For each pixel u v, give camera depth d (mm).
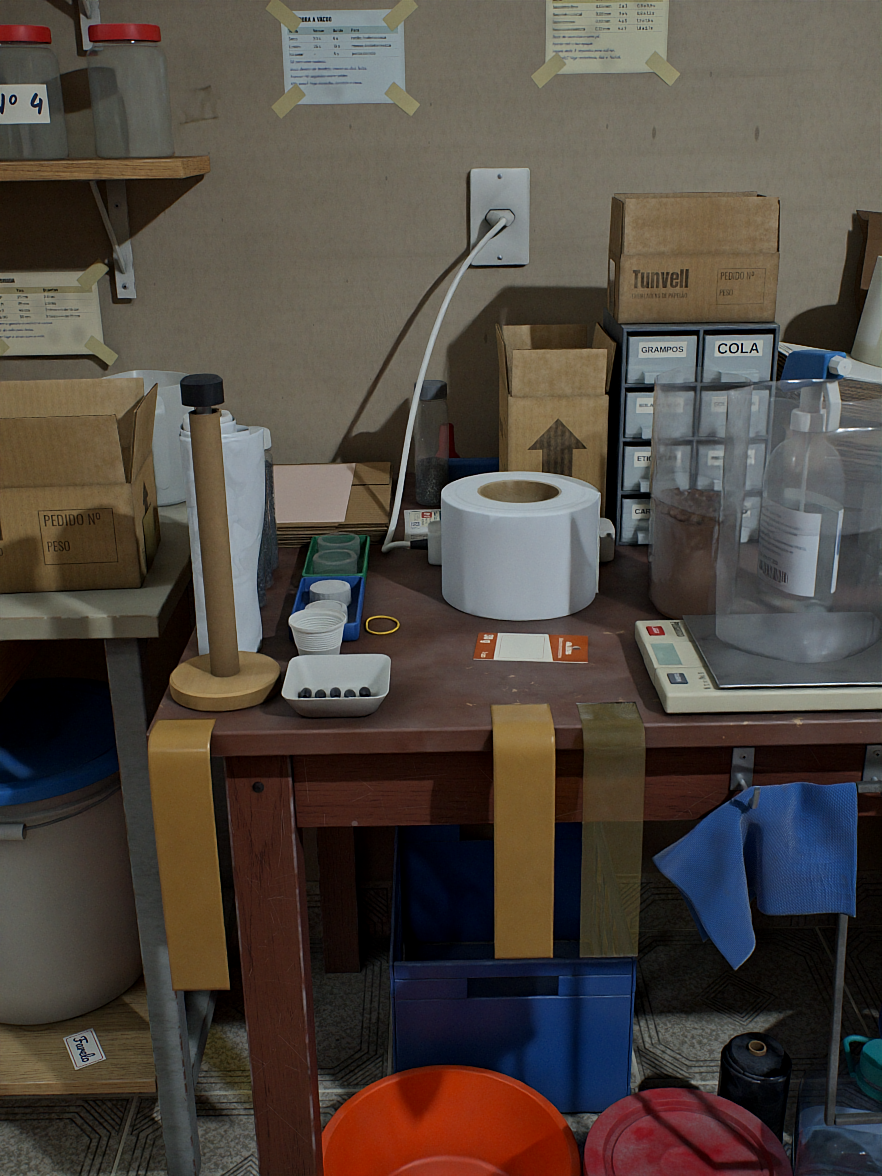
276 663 1049
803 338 1636
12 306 1595
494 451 1683
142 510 1295
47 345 1612
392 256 1593
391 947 1529
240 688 1003
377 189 1564
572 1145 1397
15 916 1454
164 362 1636
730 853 1000
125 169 1361
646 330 1293
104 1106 1612
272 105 1528
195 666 1045
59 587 1263
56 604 1232
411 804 1036
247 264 1594
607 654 1095
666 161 1557
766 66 1520
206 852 982
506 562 1152
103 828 1471
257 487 1060
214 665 1022
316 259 1593
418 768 1024
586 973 1504
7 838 1379
